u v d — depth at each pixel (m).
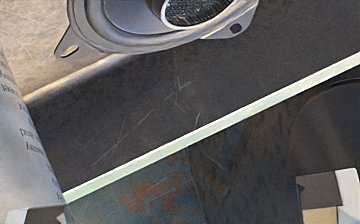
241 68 0.500
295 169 1.052
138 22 0.410
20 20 0.452
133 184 2.076
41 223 0.235
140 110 0.500
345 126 0.996
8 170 0.366
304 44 0.500
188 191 2.049
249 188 1.241
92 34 0.401
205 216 1.443
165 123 0.495
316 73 0.493
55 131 0.503
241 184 1.268
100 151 0.495
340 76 1.037
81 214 2.068
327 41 0.499
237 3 0.424
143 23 0.413
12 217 0.239
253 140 1.200
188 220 2.023
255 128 1.187
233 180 1.296
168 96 0.501
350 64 0.499
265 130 1.157
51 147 0.500
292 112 1.072
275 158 1.140
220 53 0.506
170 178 2.068
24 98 0.509
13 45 0.466
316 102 1.025
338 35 0.499
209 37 0.442
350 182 0.230
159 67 0.509
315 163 1.013
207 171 1.428
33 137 0.390
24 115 0.395
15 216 0.240
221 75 0.501
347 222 0.221
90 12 0.384
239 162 1.292
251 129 1.230
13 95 0.397
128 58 0.512
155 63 0.510
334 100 1.013
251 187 1.233
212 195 1.394
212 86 0.499
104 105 0.505
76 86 0.512
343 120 1.000
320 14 0.506
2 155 0.369
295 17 0.507
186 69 0.505
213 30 0.439
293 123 1.073
